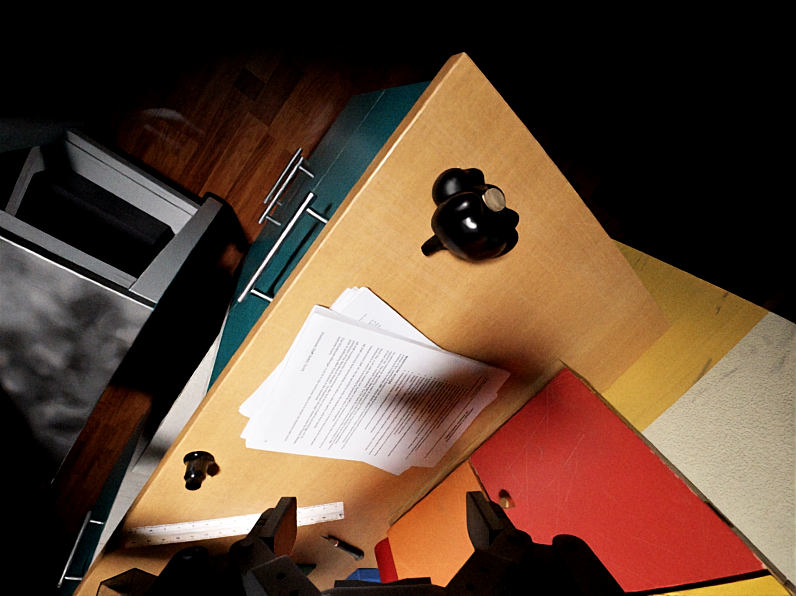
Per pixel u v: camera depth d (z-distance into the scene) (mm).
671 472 334
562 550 108
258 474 459
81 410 477
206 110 857
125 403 1208
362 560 675
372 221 327
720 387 472
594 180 1282
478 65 977
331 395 392
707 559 278
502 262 393
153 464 844
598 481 383
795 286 681
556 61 1028
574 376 468
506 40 962
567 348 505
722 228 885
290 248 520
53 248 393
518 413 507
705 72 1181
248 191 981
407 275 367
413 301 385
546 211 375
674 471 341
